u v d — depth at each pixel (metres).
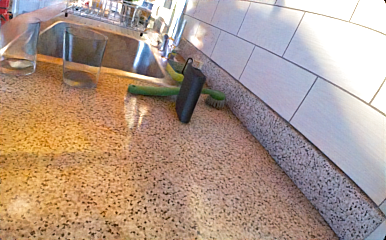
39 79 0.337
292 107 0.372
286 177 0.343
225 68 0.596
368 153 0.244
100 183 0.208
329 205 0.272
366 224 0.218
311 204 0.299
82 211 0.175
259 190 0.288
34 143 0.219
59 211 0.167
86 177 0.208
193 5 0.896
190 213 0.216
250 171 0.322
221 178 0.283
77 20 0.846
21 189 0.168
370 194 0.232
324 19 0.325
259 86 0.459
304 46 0.360
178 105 0.401
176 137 0.333
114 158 0.246
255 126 0.438
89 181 0.205
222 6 0.657
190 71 0.365
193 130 0.372
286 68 0.395
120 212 0.189
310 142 0.330
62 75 0.379
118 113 0.334
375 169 0.232
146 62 0.837
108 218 0.179
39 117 0.258
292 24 0.390
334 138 0.292
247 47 0.515
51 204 0.169
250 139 0.422
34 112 0.262
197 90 0.347
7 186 0.164
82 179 0.204
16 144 0.207
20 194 0.164
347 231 0.240
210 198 0.244
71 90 0.344
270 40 0.443
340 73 0.294
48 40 0.633
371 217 0.215
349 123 0.274
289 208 0.275
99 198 0.193
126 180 0.224
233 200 0.254
